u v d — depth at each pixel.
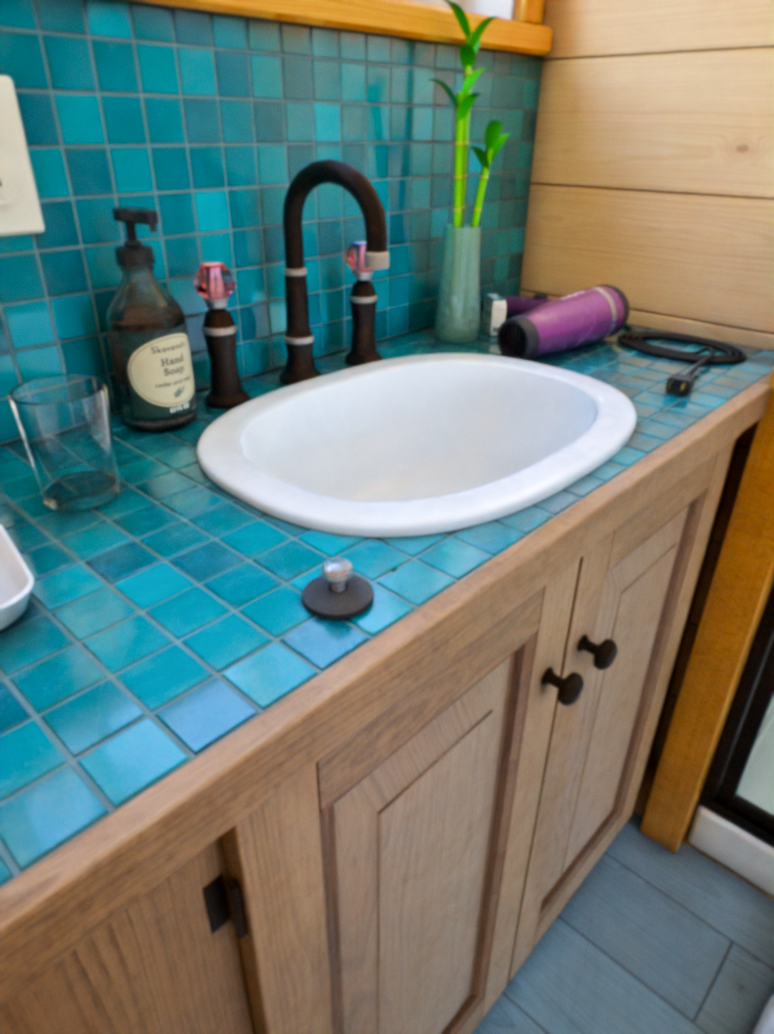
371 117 0.827
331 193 0.822
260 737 0.338
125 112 0.624
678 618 0.929
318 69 0.753
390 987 0.617
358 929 0.540
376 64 0.808
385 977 0.600
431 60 0.865
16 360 0.630
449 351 0.927
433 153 0.922
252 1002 0.469
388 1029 0.651
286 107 0.740
